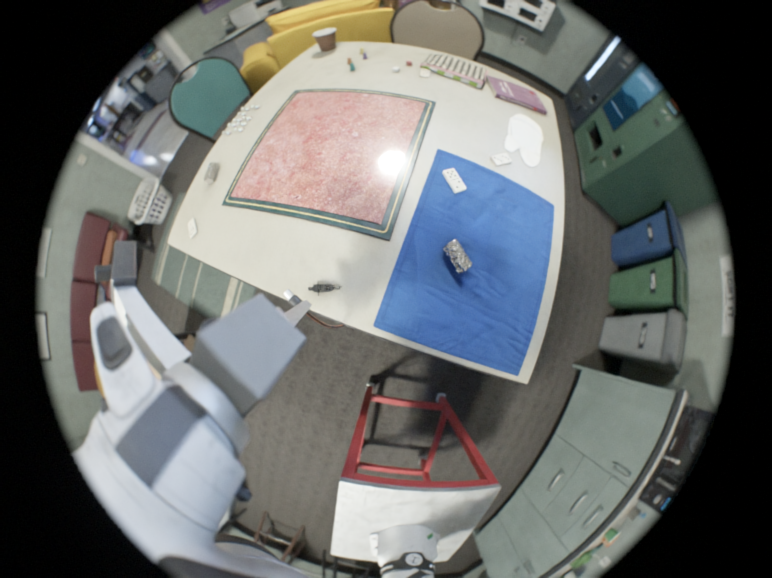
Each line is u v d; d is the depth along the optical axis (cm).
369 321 33.9
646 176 44.9
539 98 33.8
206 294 109.8
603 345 98.4
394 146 34.6
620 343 82.0
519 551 46.6
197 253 35.2
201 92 37.7
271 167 35.0
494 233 34.0
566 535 30.9
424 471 84.0
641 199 62.5
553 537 37.0
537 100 33.8
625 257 90.1
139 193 94.3
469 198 34.3
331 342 107.7
